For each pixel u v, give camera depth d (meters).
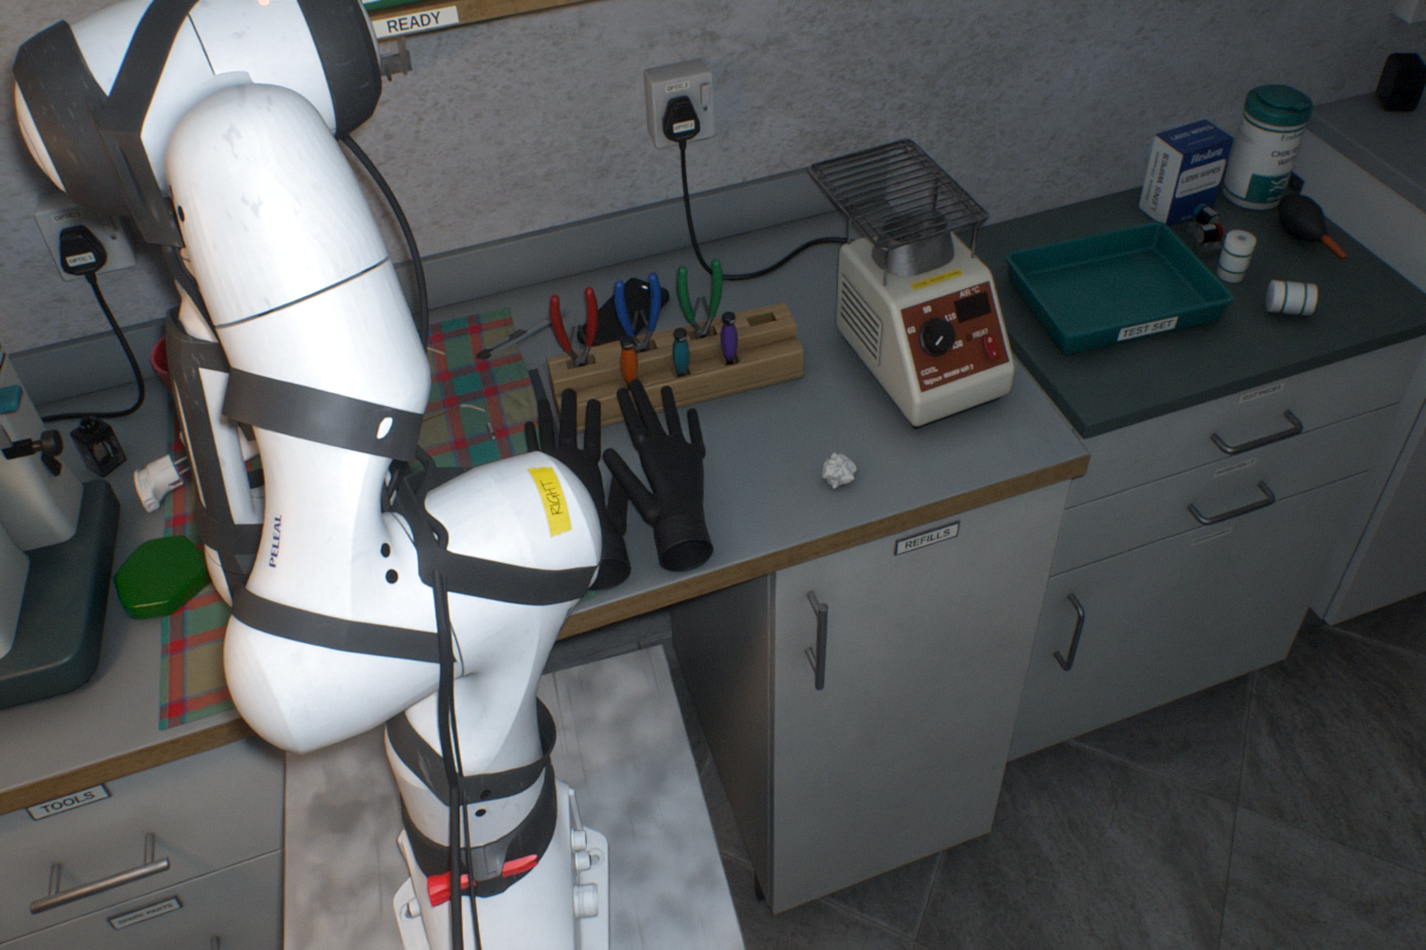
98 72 0.648
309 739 0.680
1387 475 1.926
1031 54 1.688
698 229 1.653
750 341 1.426
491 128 1.473
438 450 1.382
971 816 1.834
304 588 0.664
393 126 1.428
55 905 1.163
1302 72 1.890
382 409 0.662
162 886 1.270
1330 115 1.895
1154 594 1.823
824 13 1.536
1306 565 1.935
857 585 1.372
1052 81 1.730
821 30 1.549
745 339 1.421
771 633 1.393
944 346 1.316
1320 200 1.934
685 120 1.487
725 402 1.424
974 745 1.700
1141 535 1.710
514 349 1.513
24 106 0.653
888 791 1.695
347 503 0.660
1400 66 1.856
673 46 1.491
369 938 0.939
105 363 1.468
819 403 1.416
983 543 1.407
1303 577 1.956
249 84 0.642
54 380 1.458
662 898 0.953
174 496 1.345
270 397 0.645
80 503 1.269
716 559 1.246
